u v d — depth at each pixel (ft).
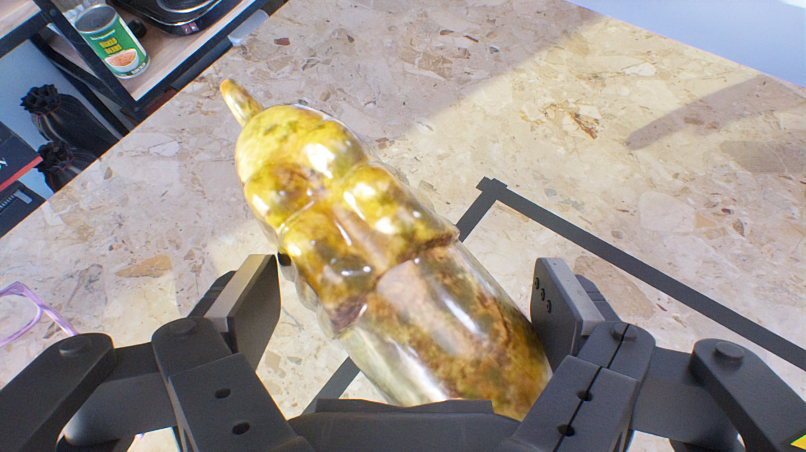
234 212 1.273
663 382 0.322
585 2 2.367
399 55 1.489
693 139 1.247
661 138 1.258
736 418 0.279
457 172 1.267
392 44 1.515
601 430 0.235
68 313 1.180
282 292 1.153
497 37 1.486
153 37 3.349
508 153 1.281
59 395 0.275
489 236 1.172
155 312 1.159
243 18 3.516
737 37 2.078
